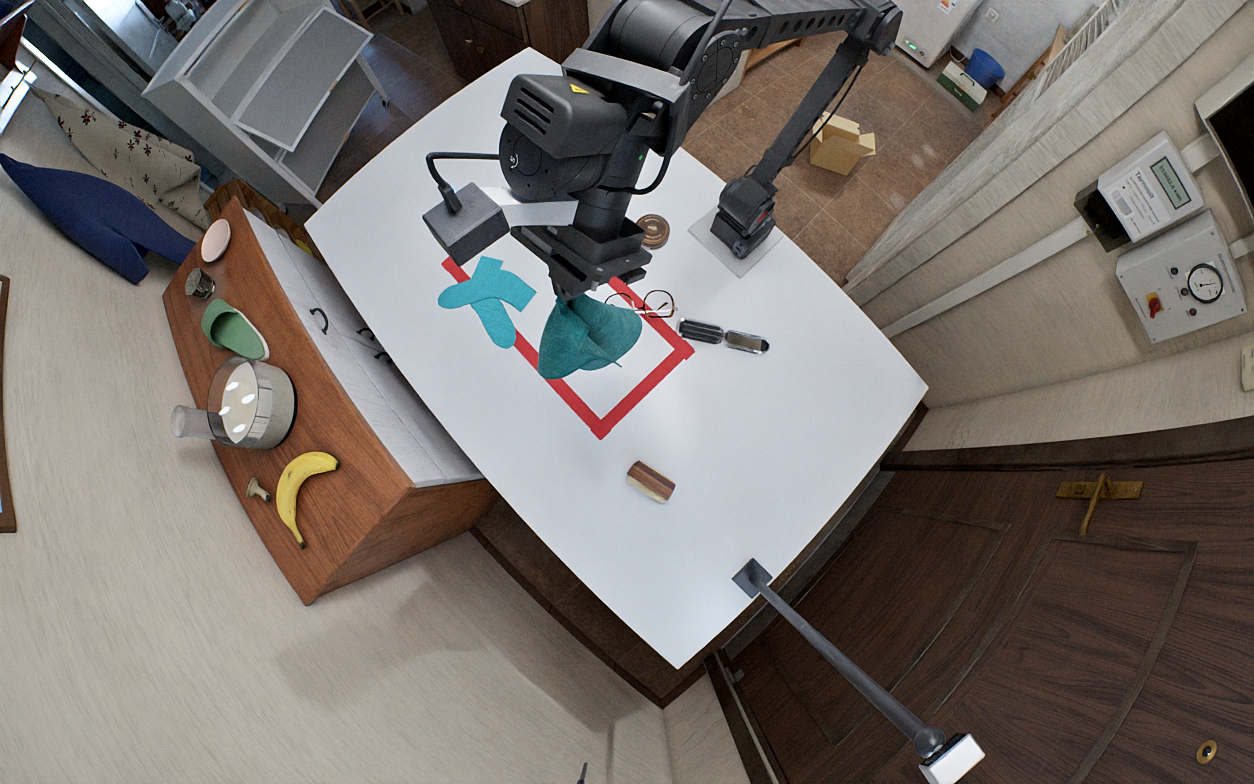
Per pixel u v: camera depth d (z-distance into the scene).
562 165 0.221
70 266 0.350
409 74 1.886
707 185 0.891
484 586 1.176
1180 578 0.224
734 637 1.405
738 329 0.834
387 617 0.719
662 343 0.830
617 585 0.752
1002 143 0.688
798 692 0.887
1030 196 0.601
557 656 1.141
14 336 0.181
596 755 0.809
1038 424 0.821
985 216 0.733
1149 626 0.239
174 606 0.312
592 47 0.219
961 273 0.928
